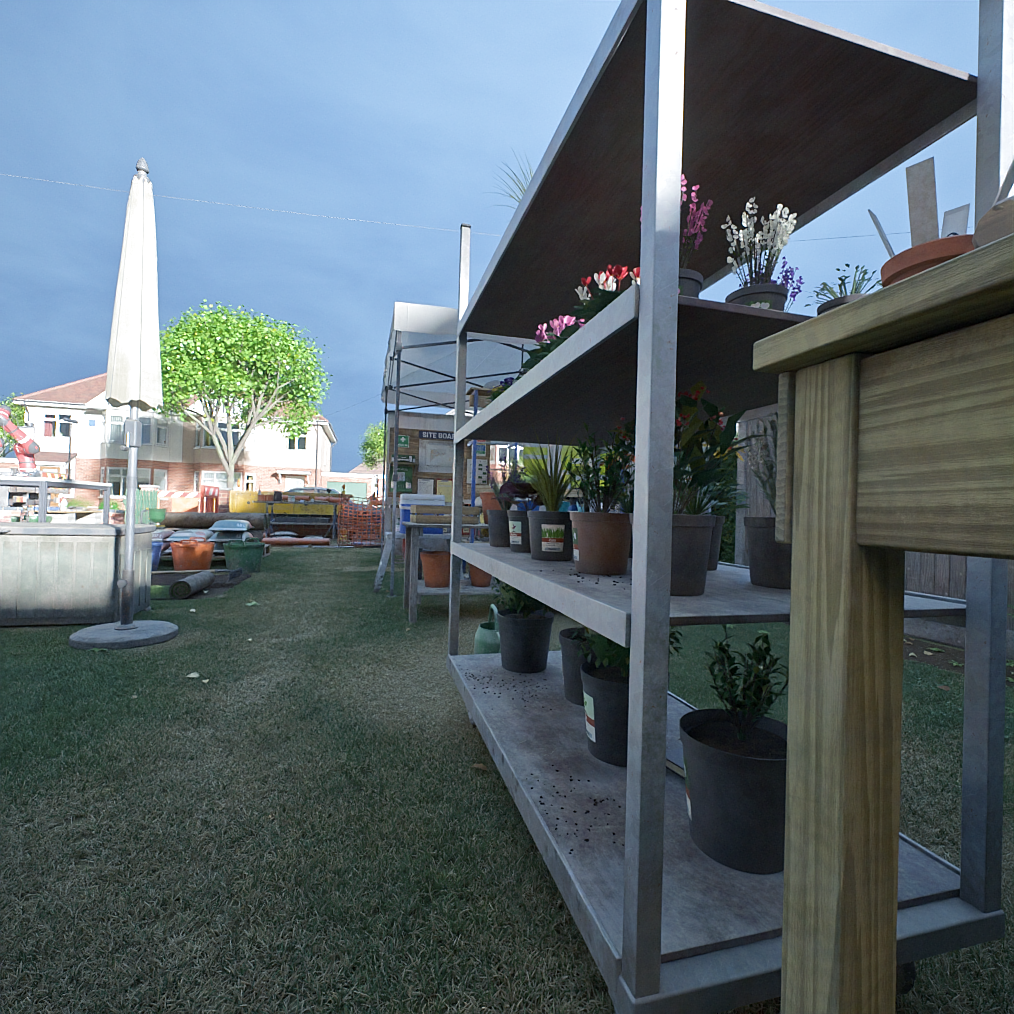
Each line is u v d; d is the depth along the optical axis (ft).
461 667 5.559
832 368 1.151
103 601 9.589
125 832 3.619
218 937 2.803
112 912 2.947
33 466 18.813
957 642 9.985
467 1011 2.415
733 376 3.030
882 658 1.120
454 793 4.279
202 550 17.050
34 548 9.311
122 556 9.834
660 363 1.881
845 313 1.033
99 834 3.643
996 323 0.865
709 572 3.625
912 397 0.996
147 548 11.011
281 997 2.478
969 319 0.918
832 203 3.302
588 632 3.548
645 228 1.940
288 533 34.532
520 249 4.112
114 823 3.735
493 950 2.771
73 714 5.620
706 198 3.384
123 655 7.831
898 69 2.379
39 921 2.878
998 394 0.860
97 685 6.468
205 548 17.131
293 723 5.565
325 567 19.855
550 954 2.723
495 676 5.290
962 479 0.908
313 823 3.840
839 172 3.095
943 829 3.973
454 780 4.503
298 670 7.357
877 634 1.117
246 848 3.567
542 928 2.956
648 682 1.868
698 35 2.239
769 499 2.995
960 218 1.338
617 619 2.020
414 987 2.568
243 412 70.643
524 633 5.376
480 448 24.085
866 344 1.063
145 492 32.266
